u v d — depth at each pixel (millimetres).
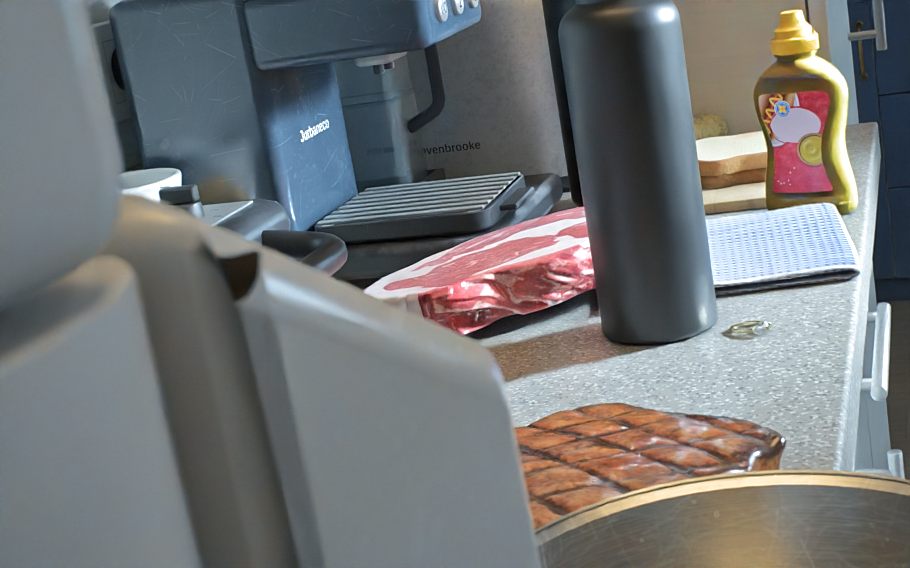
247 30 1121
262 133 1142
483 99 1367
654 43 862
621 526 497
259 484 184
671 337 904
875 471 1240
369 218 1156
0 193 137
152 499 159
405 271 1039
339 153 1259
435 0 1099
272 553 186
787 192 1140
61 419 144
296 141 1177
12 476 137
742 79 1490
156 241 175
